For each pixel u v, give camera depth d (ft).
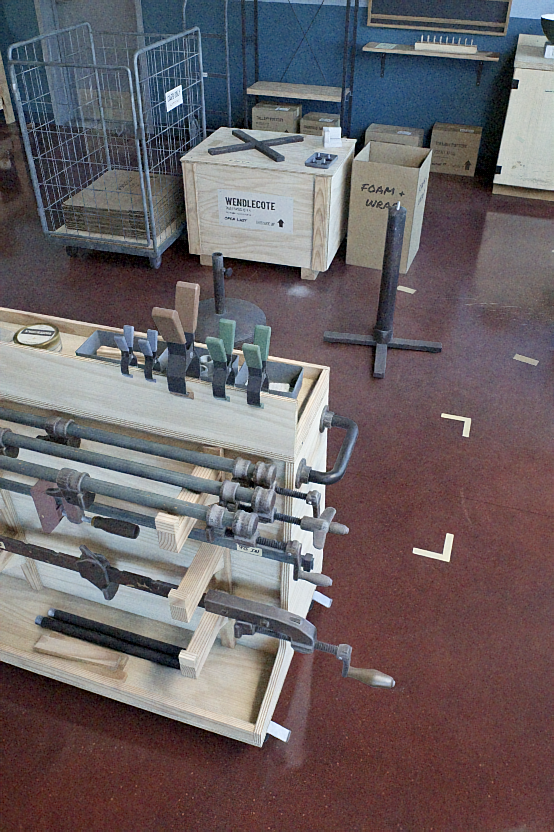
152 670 5.635
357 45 16.163
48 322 5.266
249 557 5.019
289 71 17.021
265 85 16.834
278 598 5.230
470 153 16.235
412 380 9.745
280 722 5.770
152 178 13.160
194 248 12.345
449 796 5.291
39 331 5.013
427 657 6.270
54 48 18.815
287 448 4.152
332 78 16.811
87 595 6.138
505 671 6.156
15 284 11.957
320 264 11.831
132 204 12.095
